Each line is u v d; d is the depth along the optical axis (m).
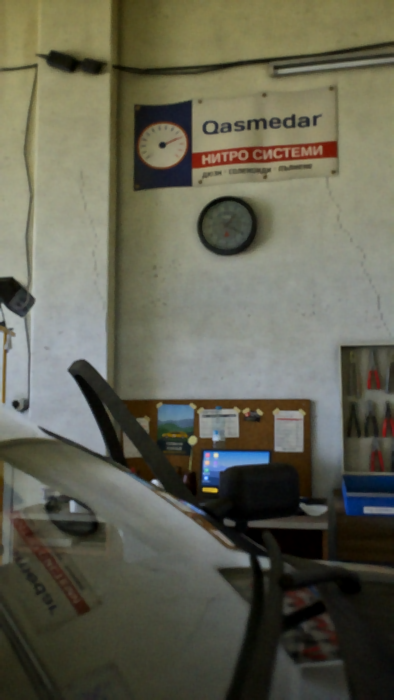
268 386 3.376
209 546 0.968
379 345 3.250
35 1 3.890
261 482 1.322
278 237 3.444
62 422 3.450
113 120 3.621
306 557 3.079
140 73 3.674
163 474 1.400
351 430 3.176
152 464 1.437
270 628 0.344
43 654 0.525
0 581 0.659
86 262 3.514
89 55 3.635
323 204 3.412
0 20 3.927
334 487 3.258
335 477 3.262
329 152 3.427
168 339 3.511
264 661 0.298
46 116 3.652
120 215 3.640
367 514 2.415
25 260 3.732
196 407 3.429
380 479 3.046
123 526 1.015
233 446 3.369
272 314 3.409
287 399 3.336
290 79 3.518
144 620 0.607
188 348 3.484
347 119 3.432
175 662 0.554
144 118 3.658
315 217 3.414
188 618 0.643
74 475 0.986
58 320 3.513
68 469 0.988
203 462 3.034
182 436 3.427
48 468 0.986
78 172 3.577
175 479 1.374
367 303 3.315
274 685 0.549
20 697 0.484
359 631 0.551
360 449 3.141
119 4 3.774
